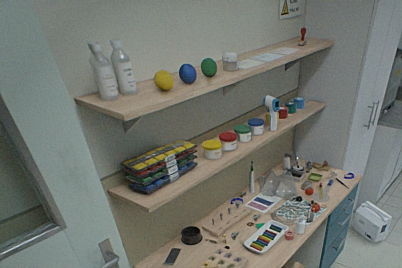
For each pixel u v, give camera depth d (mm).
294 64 2155
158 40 1299
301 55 1746
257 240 1739
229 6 1535
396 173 3499
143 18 1224
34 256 1054
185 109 1525
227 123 1806
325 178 2297
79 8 1056
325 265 2459
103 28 1127
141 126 1365
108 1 1114
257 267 1609
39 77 897
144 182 1273
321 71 2153
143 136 1390
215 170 1492
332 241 2365
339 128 2281
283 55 1675
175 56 1385
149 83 1272
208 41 1501
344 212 2340
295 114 2042
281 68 2048
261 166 2275
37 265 1072
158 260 1637
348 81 2095
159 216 1634
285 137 2409
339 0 1912
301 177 2259
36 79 894
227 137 1610
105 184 1325
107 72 1065
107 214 1207
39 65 889
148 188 1296
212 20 1481
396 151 3077
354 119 2223
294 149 2565
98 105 1072
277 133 1831
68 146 1012
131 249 1564
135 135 1357
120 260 1339
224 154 1606
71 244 1137
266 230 1805
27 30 849
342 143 2326
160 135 1460
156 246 1696
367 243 2953
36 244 1044
